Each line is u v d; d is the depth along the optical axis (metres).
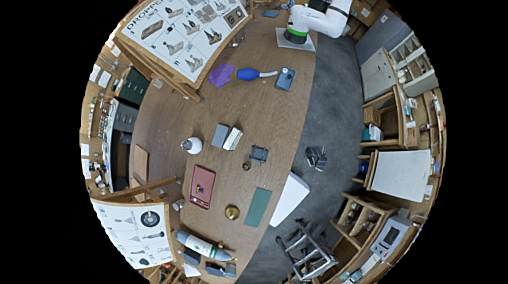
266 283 1.006
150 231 0.142
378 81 1.009
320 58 1.522
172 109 0.469
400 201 0.490
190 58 0.218
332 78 1.483
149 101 0.470
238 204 0.434
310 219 1.251
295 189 0.950
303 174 1.319
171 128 0.459
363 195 1.232
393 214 0.400
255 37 0.530
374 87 1.123
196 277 0.308
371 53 1.059
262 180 0.449
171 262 0.314
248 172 0.451
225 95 0.482
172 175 0.434
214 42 0.258
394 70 0.599
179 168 0.440
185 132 0.459
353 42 1.700
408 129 0.518
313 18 0.308
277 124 0.474
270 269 1.100
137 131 0.447
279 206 0.929
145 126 0.453
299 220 1.248
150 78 0.271
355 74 1.533
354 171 1.338
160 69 0.195
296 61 0.514
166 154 0.444
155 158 0.438
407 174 0.379
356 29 1.343
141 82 1.049
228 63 0.502
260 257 1.148
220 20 0.224
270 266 1.115
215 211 0.426
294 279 0.878
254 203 0.433
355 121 1.420
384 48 0.667
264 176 0.451
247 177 0.449
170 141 0.452
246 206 0.435
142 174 0.409
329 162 1.342
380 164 0.828
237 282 0.984
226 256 0.330
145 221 0.139
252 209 0.430
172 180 0.398
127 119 0.883
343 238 1.116
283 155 0.462
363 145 1.307
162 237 0.181
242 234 0.416
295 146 0.467
